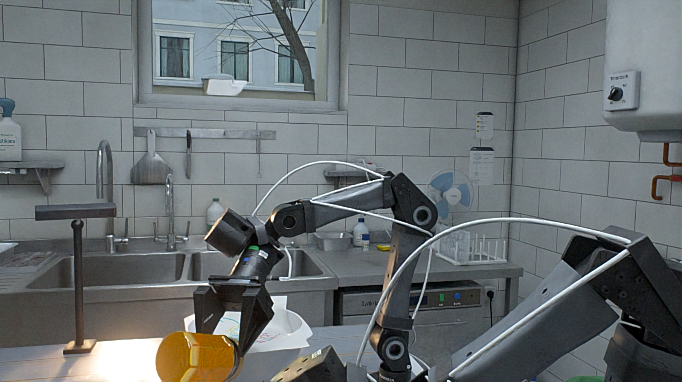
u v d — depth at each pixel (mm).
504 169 2758
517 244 2720
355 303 1900
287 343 935
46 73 2139
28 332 1619
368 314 1924
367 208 933
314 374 465
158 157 2255
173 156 2301
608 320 411
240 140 2374
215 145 2346
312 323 1868
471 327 2041
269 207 2436
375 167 2486
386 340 957
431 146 2633
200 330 819
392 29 2526
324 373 464
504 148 2748
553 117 2432
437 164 2650
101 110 2207
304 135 2452
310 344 1273
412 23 2551
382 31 2513
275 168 2428
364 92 2514
